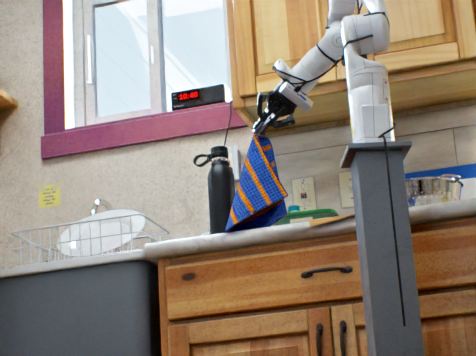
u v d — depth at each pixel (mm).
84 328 3141
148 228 3803
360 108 2580
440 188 3131
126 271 3147
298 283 2958
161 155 3863
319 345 2862
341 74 3405
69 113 4025
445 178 3137
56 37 4084
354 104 2604
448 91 3536
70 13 4166
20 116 4057
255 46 3521
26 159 4003
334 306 2918
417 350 2415
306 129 3743
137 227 3298
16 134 4042
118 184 3878
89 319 3143
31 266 3219
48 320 3176
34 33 4135
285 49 3479
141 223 3312
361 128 2576
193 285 3036
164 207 3808
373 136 2560
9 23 4177
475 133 3575
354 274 2924
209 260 3046
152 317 3149
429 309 2848
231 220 3038
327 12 3484
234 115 3805
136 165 3878
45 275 3211
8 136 4048
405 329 2428
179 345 3002
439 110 3627
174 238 3768
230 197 3126
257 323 2960
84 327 3141
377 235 2487
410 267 2469
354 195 2594
